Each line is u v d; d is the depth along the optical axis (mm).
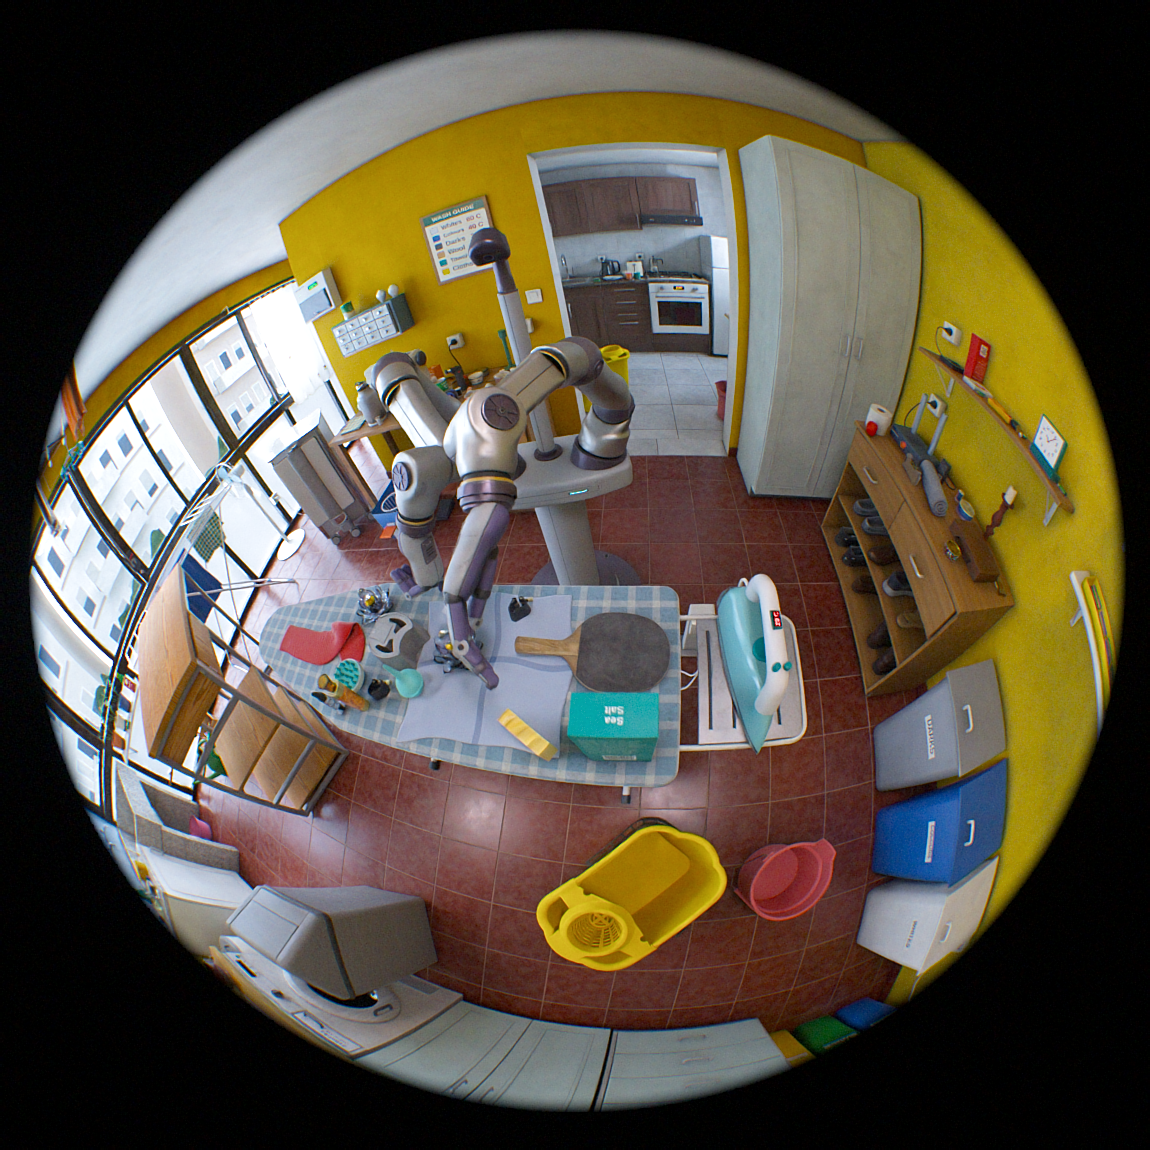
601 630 634
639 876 961
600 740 359
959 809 390
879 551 1212
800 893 687
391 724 587
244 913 277
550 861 1053
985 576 587
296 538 2464
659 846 1026
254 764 894
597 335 3353
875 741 1046
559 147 754
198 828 885
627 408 884
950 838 362
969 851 262
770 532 1811
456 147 698
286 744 1160
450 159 764
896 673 960
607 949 528
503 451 366
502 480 371
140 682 567
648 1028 433
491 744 550
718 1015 416
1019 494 472
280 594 2134
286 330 1930
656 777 484
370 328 1487
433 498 517
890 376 1081
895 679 1013
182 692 583
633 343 3430
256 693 1100
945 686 666
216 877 542
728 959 641
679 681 575
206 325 1108
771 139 353
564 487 1017
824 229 648
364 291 1409
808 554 1687
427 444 537
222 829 985
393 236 1137
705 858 735
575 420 2181
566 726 556
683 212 2146
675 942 754
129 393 608
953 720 582
